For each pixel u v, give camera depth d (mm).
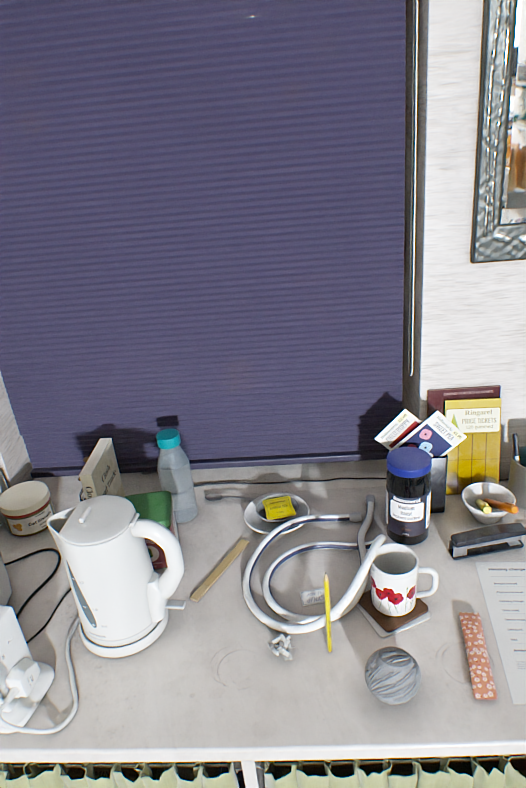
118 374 1319
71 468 1439
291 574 1153
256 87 1053
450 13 959
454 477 1307
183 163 1116
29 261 1209
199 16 1006
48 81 1058
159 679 970
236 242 1177
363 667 956
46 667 990
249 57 1030
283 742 857
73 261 1209
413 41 1019
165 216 1163
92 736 890
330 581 1128
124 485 1468
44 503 1323
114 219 1167
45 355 1303
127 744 875
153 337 1279
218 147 1099
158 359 1298
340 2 987
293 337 1263
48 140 1103
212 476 1469
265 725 883
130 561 961
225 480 1449
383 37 1008
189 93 1061
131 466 1424
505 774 870
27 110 1082
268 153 1103
